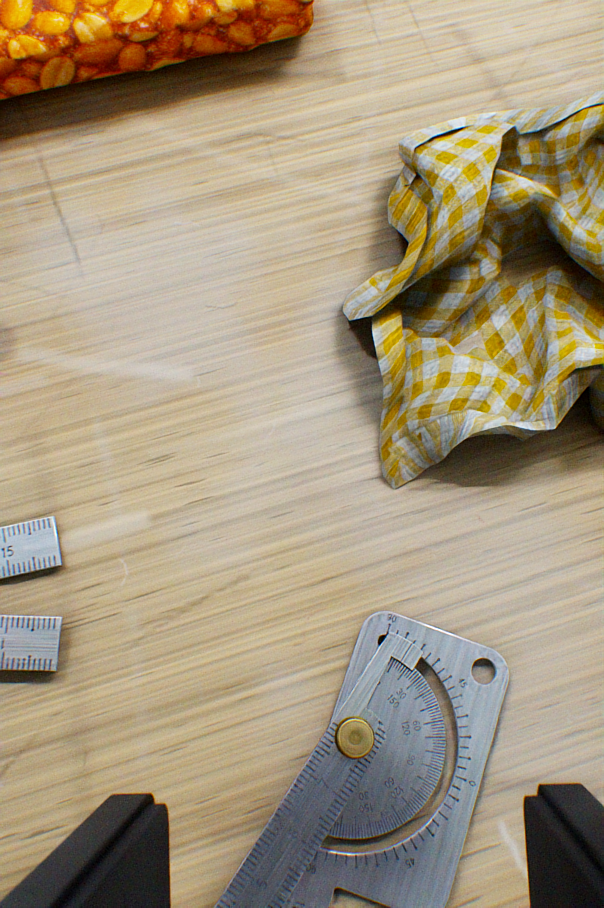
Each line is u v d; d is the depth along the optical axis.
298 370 0.177
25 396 0.174
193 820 0.152
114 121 0.193
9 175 0.188
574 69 0.202
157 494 0.169
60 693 0.157
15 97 0.194
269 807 0.153
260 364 0.178
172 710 0.157
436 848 0.151
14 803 0.152
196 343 0.178
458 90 0.199
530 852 0.103
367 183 0.191
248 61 0.199
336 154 0.193
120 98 0.195
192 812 0.152
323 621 0.163
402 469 0.170
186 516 0.168
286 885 0.147
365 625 0.161
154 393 0.175
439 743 0.156
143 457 0.171
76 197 0.187
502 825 0.154
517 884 0.151
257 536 0.167
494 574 0.167
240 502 0.169
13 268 0.182
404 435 0.170
